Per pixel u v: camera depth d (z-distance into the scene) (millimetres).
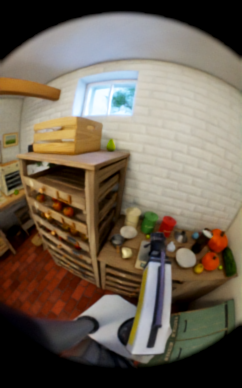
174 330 277
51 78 632
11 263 818
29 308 410
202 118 557
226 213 747
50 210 593
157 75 507
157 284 264
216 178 687
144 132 745
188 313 348
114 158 525
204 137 610
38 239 1387
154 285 264
